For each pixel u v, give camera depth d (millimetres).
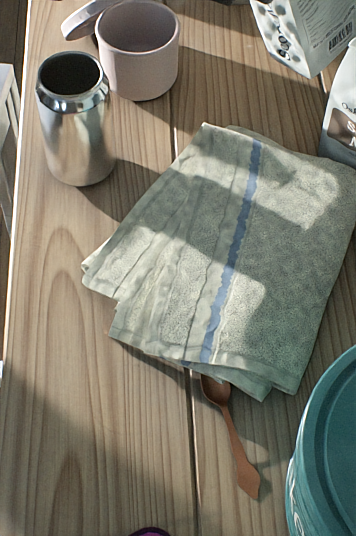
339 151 811
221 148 812
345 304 760
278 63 932
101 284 753
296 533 627
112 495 662
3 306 1803
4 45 2252
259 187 793
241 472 671
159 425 695
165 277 737
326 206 780
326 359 729
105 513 654
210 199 785
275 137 871
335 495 560
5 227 1919
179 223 779
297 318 723
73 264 783
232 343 698
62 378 718
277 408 704
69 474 671
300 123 883
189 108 894
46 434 690
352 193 788
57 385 714
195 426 695
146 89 872
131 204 822
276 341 706
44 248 793
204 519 652
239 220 772
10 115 979
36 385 714
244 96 904
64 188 833
